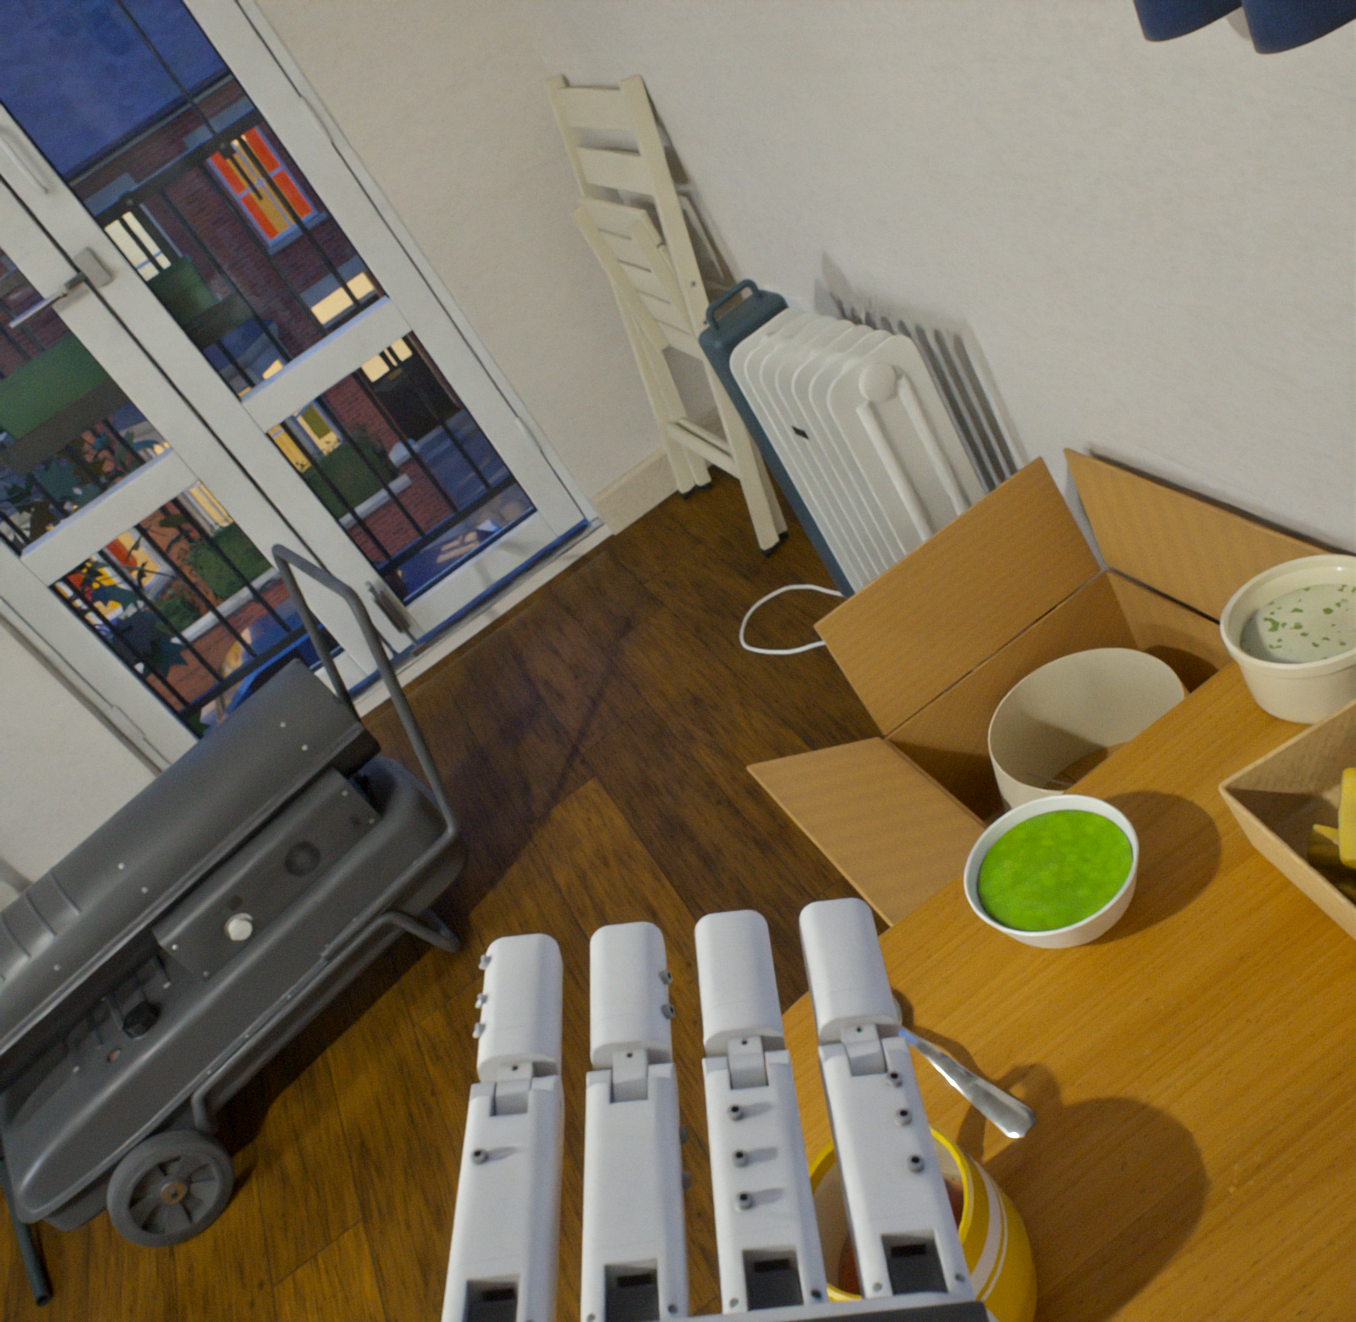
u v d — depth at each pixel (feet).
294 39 7.876
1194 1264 1.802
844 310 6.710
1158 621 5.461
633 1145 0.689
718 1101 0.709
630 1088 0.733
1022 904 2.239
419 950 7.257
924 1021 2.312
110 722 9.135
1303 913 2.108
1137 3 2.947
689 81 6.519
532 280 8.926
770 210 6.701
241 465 9.002
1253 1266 1.764
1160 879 2.288
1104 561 5.940
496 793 8.029
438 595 9.660
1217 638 5.091
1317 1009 1.981
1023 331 5.188
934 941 2.431
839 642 5.343
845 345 5.672
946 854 4.690
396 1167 6.130
